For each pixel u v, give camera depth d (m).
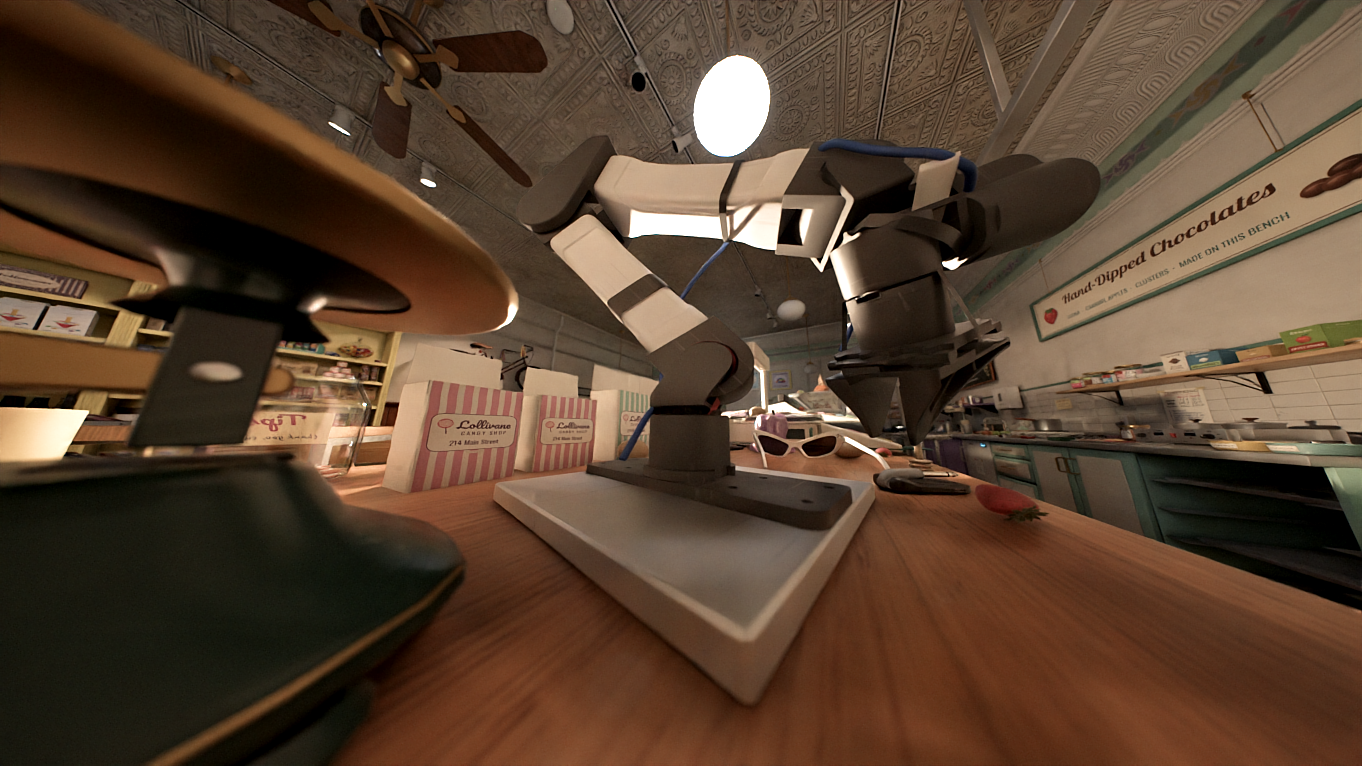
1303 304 1.108
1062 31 0.697
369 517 0.073
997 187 0.149
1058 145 1.900
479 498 0.191
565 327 5.292
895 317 0.178
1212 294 1.360
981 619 0.073
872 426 0.222
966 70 1.544
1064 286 2.148
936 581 0.091
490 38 1.090
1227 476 1.063
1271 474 1.018
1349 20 0.950
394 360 2.918
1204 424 1.254
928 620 0.073
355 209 0.051
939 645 0.064
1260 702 0.051
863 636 0.067
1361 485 0.695
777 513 0.114
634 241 2.990
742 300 4.361
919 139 1.914
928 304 0.169
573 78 1.592
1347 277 1.011
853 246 0.171
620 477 0.195
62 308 1.662
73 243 0.058
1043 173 0.144
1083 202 0.143
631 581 0.075
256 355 0.060
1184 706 0.051
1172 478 1.081
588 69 1.552
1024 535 0.132
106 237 0.054
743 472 0.195
